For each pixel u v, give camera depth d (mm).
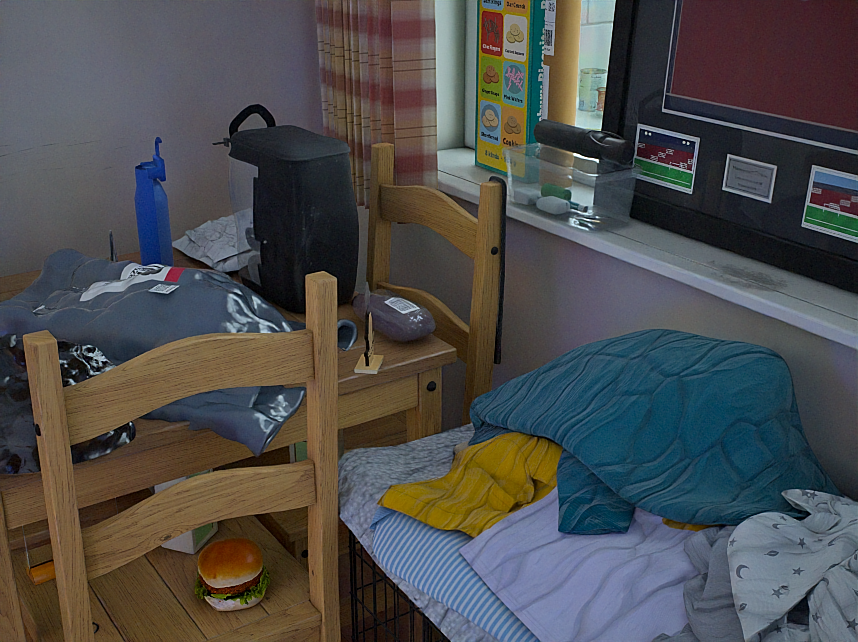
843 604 1131
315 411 1497
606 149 1936
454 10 2451
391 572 1462
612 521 1377
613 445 1439
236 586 1631
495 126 2310
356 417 1781
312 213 1891
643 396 1477
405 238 2552
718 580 1235
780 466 1423
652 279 1880
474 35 2454
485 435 1629
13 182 2312
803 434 1515
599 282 2000
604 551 1321
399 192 2110
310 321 1448
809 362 1634
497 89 2277
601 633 1240
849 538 1205
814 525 1237
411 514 1485
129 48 2362
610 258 1960
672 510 1347
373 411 1797
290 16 2552
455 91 2522
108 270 1883
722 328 1767
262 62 2548
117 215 2465
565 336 2120
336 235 1939
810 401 1648
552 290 2123
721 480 1407
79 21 2284
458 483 1540
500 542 1400
